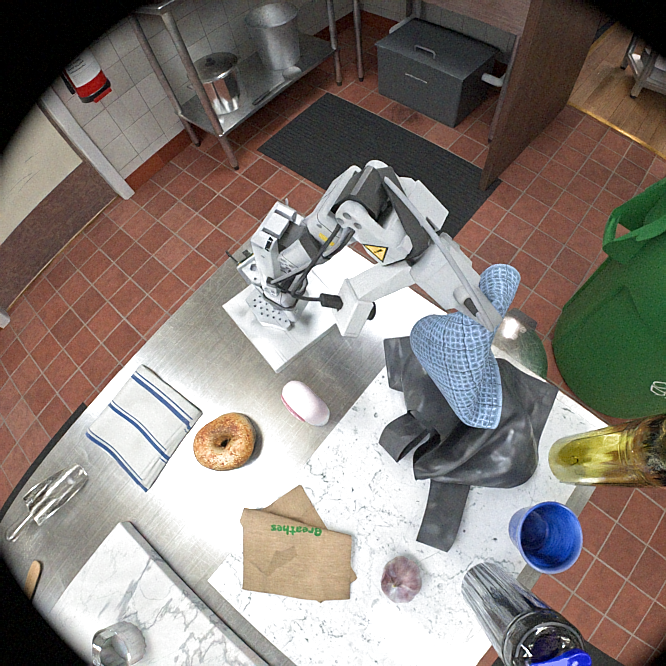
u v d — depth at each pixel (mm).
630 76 2075
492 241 1683
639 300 901
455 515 488
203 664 433
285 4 1637
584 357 1257
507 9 1231
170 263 1725
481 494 512
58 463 551
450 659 446
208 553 503
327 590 470
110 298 1685
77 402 1525
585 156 1836
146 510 524
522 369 569
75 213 1732
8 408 1529
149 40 1418
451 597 472
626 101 1984
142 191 1890
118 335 1618
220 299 631
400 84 1887
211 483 534
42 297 1711
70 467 538
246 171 1887
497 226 1708
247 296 613
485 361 373
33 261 1681
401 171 1829
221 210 1811
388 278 278
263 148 1931
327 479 528
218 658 435
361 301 278
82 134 1462
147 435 555
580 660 243
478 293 277
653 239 831
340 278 633
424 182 1804
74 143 1509
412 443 518
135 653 413
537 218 1715
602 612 1184
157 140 1813
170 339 611
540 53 1172
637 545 1250
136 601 460
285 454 544
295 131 1959
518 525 432
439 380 434
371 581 483
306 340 583
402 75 1829
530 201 1748
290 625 468
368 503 516
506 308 332
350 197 242
